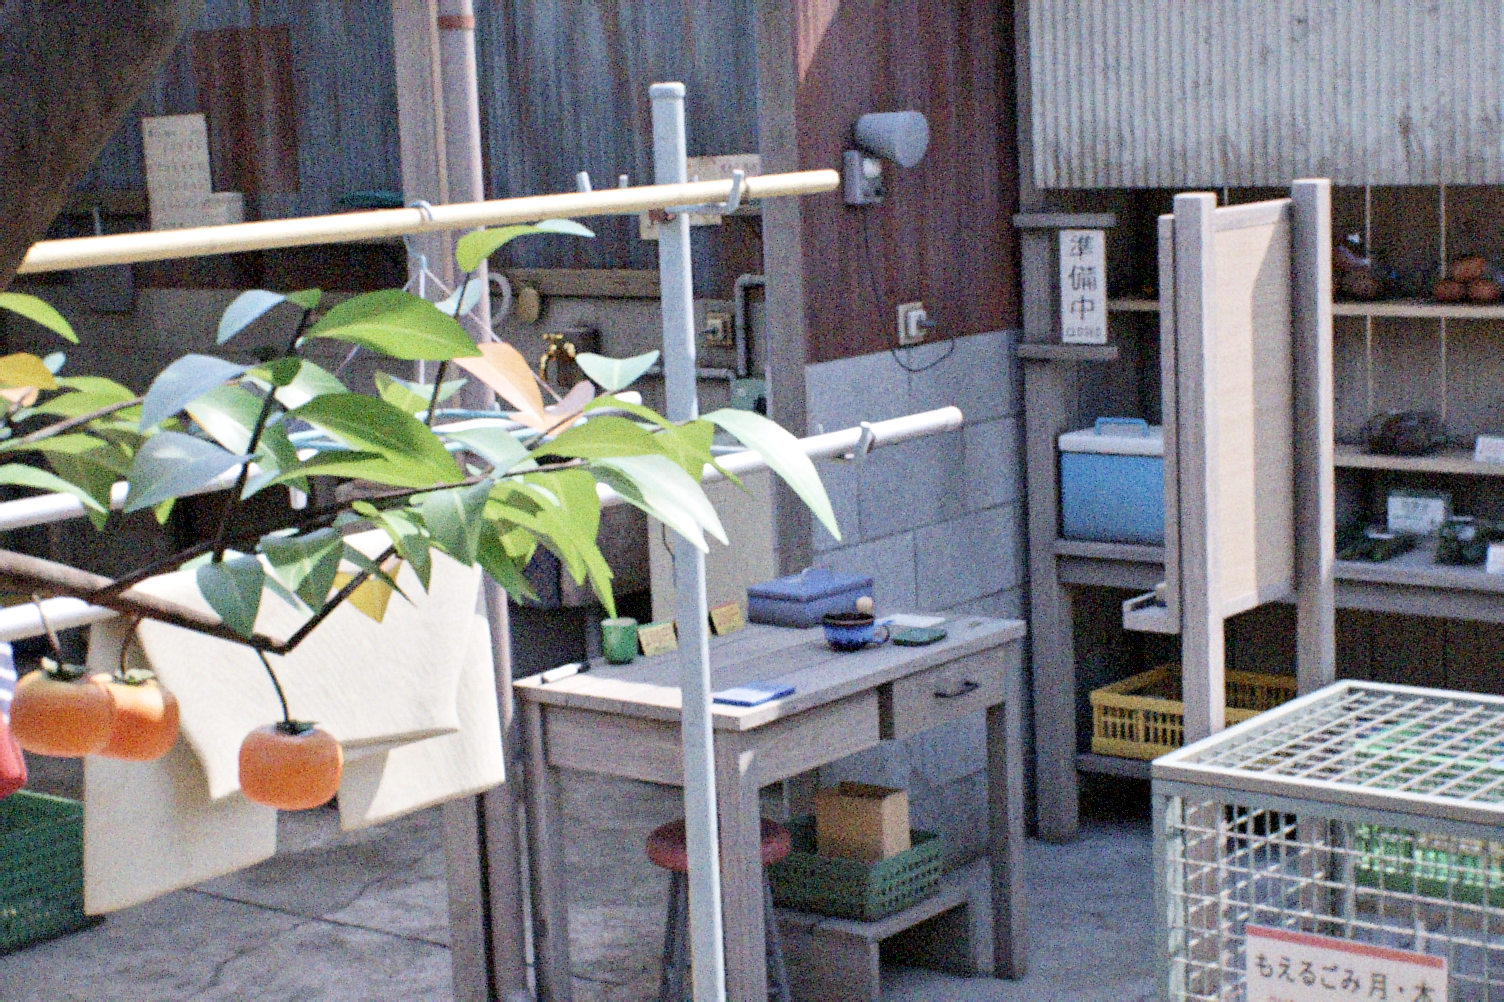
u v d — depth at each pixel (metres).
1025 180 6.285
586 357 2.137
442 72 4.883
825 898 5.520
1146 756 6.416
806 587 5.539
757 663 5.191
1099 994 5.451
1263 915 5.902
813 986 5.403
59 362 2.137
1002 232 6.341
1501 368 6.174
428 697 3.167
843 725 5.066
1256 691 6.606
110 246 3.042
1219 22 5.874
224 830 2.996
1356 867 4.564
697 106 7.488
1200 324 4.054
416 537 1.747
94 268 9.044
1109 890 6.127
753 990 4.881
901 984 5.562
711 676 5.097
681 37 7.497
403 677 3.143
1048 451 6.354
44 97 1.476
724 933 5.526
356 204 8.094
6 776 2.699
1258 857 6.327
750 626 5.538
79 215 9.172
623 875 6.403
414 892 6.342
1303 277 4.339
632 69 7.610
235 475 3.723
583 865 6.500
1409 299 6.224
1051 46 6.136
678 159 3.925
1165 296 4.074
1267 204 4.279
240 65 8.586
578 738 5.059
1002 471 6.391
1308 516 4.395
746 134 7.401
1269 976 3.934
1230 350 4.215
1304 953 3.893
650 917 6.077
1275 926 5.824
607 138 7.704
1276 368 4.334
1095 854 6.407
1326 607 4.417
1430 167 5.626
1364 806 3.806
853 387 5.921
